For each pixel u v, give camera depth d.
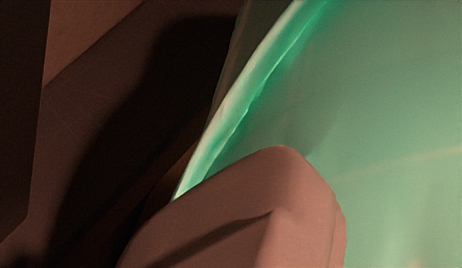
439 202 0.101
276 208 0.086
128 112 0.238
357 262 0.100
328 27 0.139
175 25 0.256
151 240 0.107
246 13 0.182
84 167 0.225
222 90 0.169
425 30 0.125
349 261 0.101
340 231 0.096
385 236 0.101
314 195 0.093
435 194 0.102
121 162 0.231
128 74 0.242
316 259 0.087
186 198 0.109
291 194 0.091
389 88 0.119
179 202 0.109
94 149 0.228
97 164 0.227
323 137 0.119
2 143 0.156
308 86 0.131
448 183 0.103
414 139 0.110
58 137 0.225
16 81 0.141
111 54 0.241
